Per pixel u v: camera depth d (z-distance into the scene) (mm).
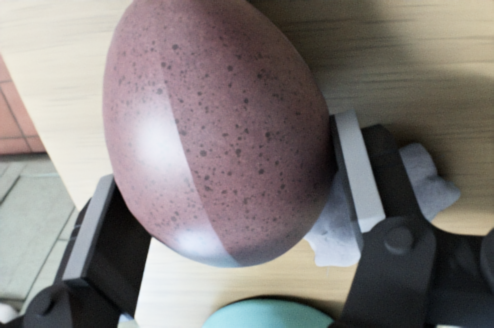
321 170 100
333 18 122
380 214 82
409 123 141
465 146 145
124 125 92
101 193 118
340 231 152
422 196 140
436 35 122
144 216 101
